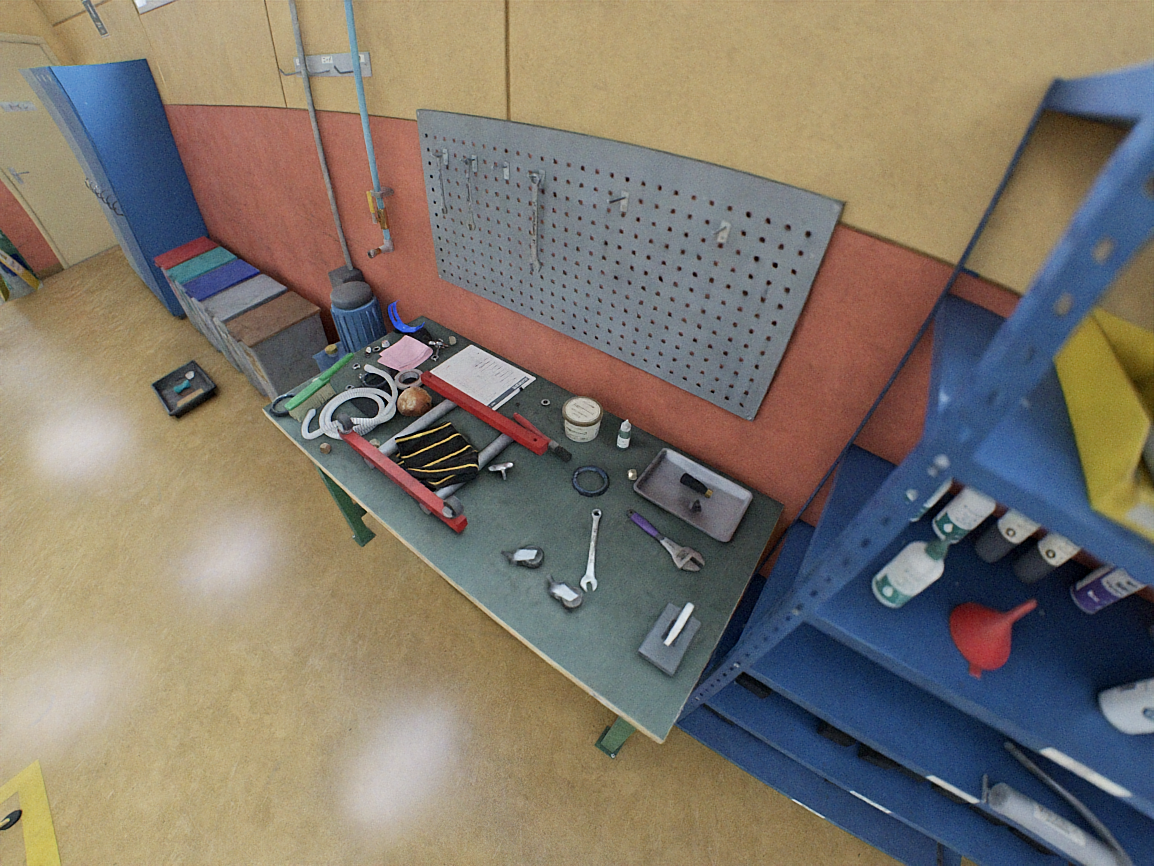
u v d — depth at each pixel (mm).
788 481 1108
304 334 2119
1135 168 210
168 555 1730
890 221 665
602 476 1195
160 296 2965
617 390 1296
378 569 1799
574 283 1137
